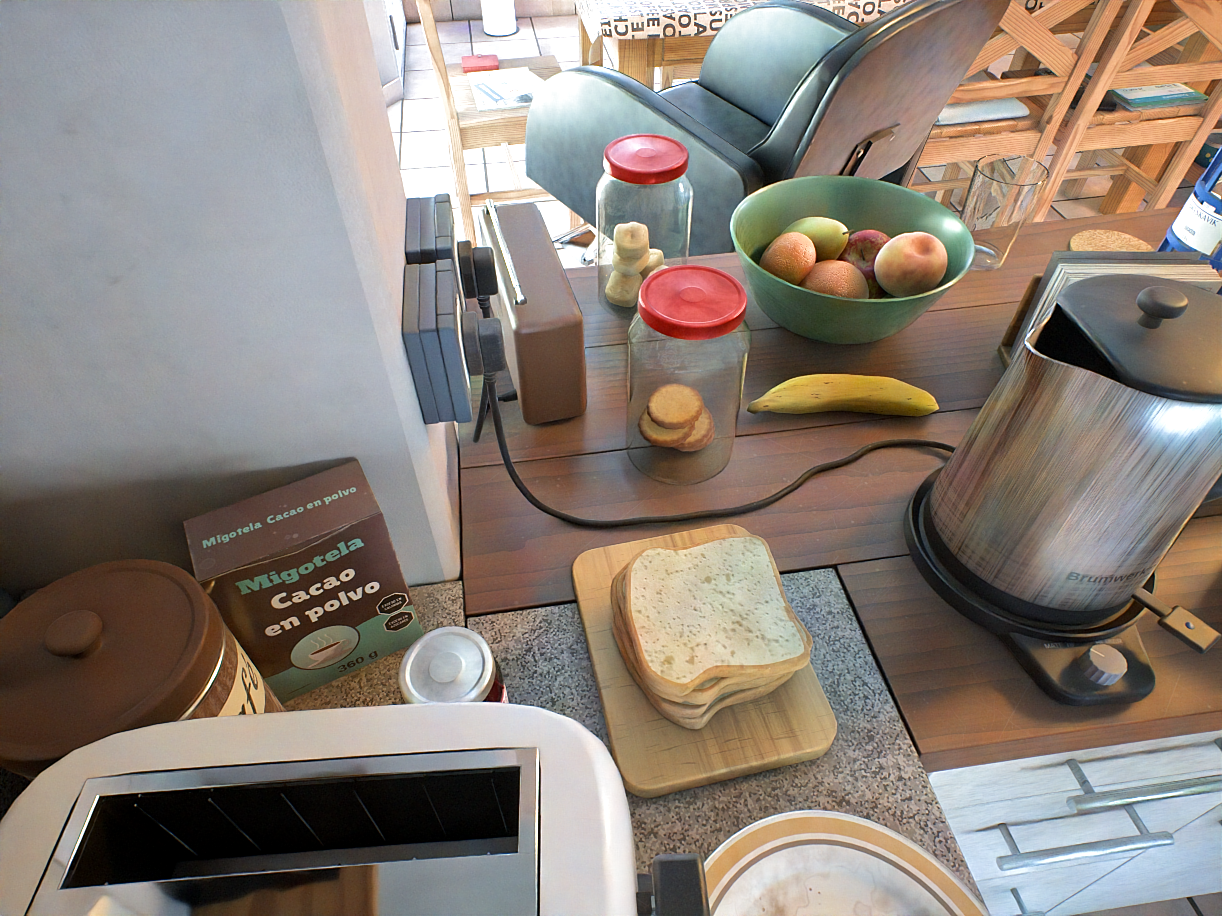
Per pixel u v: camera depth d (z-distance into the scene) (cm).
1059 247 93.9
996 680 55.0
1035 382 47.2
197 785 31.5
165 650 39.2
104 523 50.5
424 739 32.7
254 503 46.9
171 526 51.7
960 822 72.5
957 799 67.1
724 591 49.8
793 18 160.1
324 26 33.4
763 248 86.0
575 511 65.8
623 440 71.7
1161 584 60.6
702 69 184.3
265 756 32.3
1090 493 47.5
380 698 54.2
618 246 81.7
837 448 70.8
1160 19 225.9
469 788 33.2
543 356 66.5
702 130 126.4
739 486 67.7
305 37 32.4
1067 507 48.8
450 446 65.5
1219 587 60.4
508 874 29.1
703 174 127.0
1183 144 237.5
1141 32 274.8
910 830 48.2
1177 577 61.1
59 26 30.8
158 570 42.4
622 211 147.7
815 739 50.2
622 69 209.3
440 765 31.9
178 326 40.9
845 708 53.5
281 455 48.7
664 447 71.0
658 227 141.7
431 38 213.3
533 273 69.2
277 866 35.9
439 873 29.1
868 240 80.4
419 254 50.7
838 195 86.6
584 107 141.5
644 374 78.2
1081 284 48.8
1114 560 50.4
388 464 50.7
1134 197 267.8
